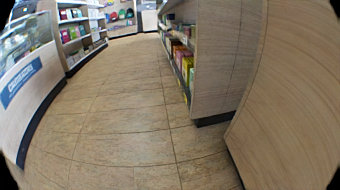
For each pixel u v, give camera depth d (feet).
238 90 1.213
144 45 6.209
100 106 2.053
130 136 1.526
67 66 3.047
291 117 0.361
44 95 1.768
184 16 2.120
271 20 0.382
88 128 1.576
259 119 0.645
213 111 1.351
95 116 1.820
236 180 0.911
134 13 10.882
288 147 0.346
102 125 1.660
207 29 0.757
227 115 1.590
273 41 0.429
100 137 1.462
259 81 0.627
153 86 2.581
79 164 1.007
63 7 2.216
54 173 0.677
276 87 0.479
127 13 10.357
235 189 0.817
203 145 1.389
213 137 1.477
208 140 1.445
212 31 0.770
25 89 0.937
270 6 0.335
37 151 0.782
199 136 1.512
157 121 1.765
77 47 4.345
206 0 0.611
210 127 1.625
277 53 0.425
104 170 1.041
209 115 1.385
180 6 2.242
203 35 0.784
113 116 1.841
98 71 3.571
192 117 1.343
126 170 1.096
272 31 0.410
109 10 9.806
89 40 4.859
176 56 2.295
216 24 0.737
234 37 0.816
